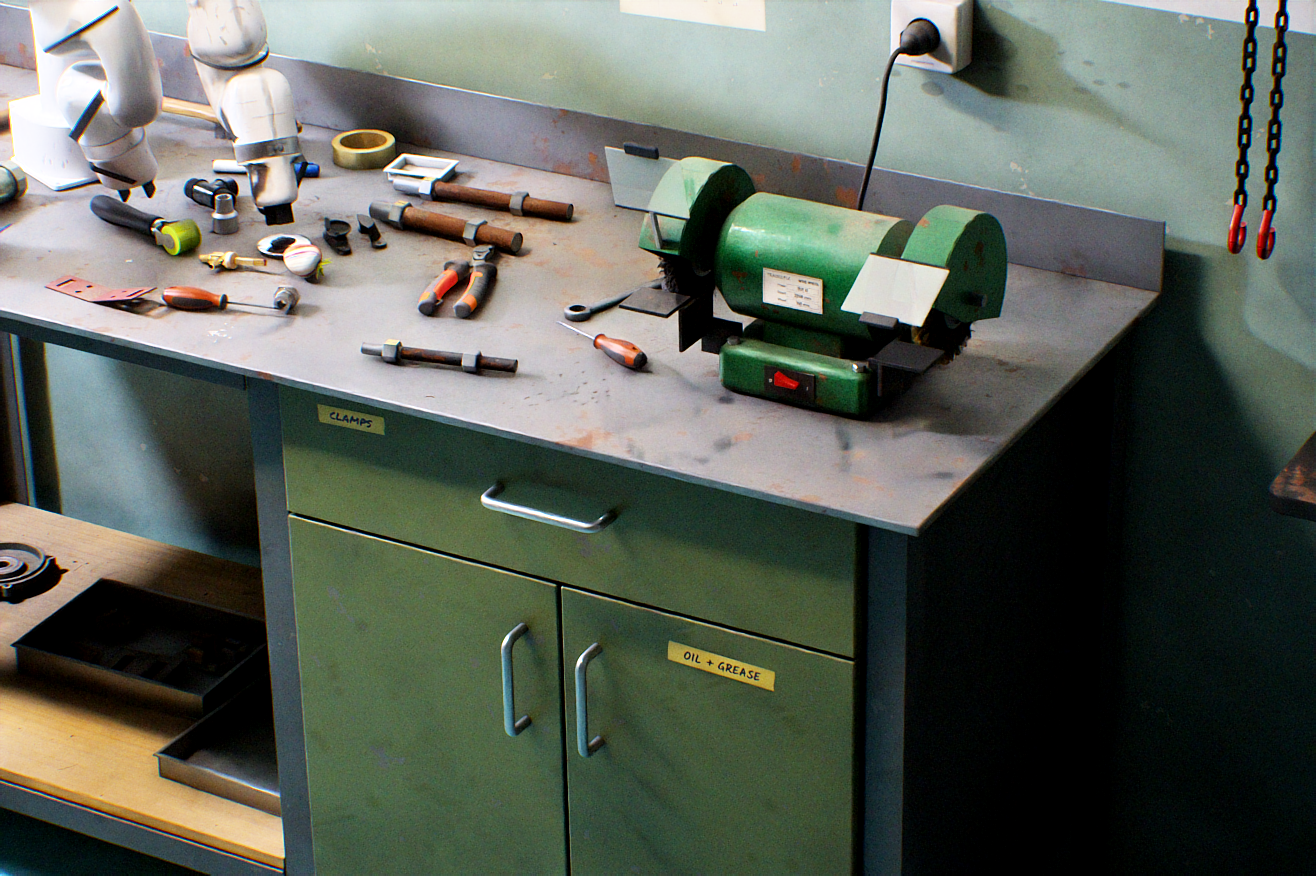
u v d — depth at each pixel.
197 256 4.008
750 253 3.577
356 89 4.329
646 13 4.101
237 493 4.774
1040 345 3.746
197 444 4.774
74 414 4.873
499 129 4.241
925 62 3.883
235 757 4.290
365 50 4.339
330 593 3.843
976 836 3.929
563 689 3.735
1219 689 4.088
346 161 4.246
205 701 4.363
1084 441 3.971
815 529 3.464
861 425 3.573
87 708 4.412
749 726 3.615
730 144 4.078
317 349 3.767
